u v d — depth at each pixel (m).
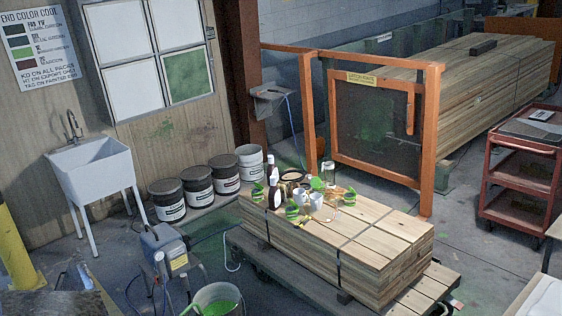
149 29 3.813
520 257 3.217
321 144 4.940
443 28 5.520
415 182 3.839
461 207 3.884
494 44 5.069
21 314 1.999
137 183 4.454
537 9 10.272
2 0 3.291
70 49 3.684
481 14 7.551
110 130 4.118
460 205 3.915
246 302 3.072
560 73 5.993
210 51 4.621
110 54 3.646
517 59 4.783
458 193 4.100
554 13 9.977
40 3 3.462
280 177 3.227
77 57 3.752
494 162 4.583
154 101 4.026
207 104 4.772
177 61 4.075
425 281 2.624
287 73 5.448
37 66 3.552
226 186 4.403
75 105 3.845
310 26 5.500
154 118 4.390
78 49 3.740
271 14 5.035
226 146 5.104
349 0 5.855
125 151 3.622
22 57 3.464
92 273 3.541
